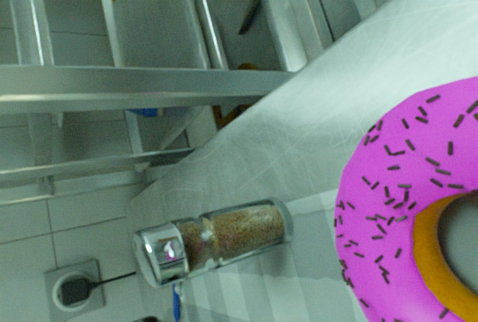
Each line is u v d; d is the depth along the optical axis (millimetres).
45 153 378
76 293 526
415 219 104
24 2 256
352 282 119
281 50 373
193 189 318
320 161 172
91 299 554
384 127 103
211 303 313
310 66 169
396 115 100
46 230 557
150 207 452
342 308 171
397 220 103
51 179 513
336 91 157
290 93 185
